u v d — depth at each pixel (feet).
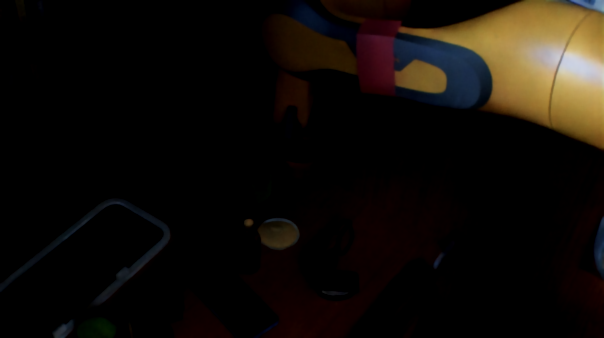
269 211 3.668
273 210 3.675
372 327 3.103
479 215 3.227
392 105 3.205
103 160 3.976
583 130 1.533
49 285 3.239
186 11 3.412
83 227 3.539
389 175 3.504
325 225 3.595
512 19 1.584
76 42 2.843
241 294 3.203
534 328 3.397
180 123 4.256
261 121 3.965
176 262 3.385
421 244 3.502
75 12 2.748
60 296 3.192
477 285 3.520
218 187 3.807
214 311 3.131
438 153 3.182
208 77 4.057
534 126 2.713
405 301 3.056
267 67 3.650
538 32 1.530
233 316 3.106
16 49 2.468
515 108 1.655
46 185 3.806
